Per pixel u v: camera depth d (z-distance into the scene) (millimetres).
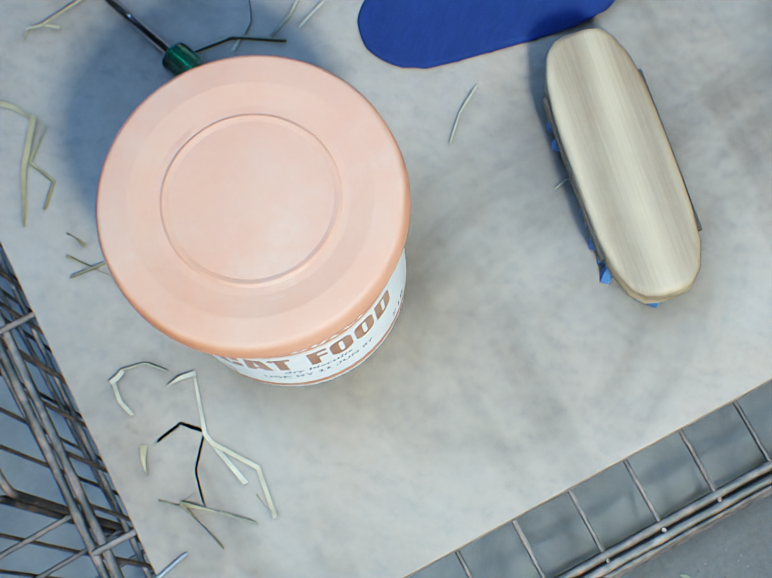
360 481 785
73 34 850
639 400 794
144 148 673
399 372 799
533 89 840
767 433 1570
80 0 853
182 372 800
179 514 781
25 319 820
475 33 846
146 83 842
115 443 791
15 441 1575
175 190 671
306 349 698
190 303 655
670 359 800
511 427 791
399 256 671
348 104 678
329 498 782
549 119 795
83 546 1546
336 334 698
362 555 775
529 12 849
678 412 792
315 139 675
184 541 777
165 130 676
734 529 1561
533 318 806
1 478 821
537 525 1548
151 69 845
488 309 808
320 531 778
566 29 849
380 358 801
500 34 846
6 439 1575
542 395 795
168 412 795
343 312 654
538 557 1540
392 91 840
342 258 661
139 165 672
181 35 850
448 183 826
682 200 772
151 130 675
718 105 836
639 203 772
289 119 679
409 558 774
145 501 783
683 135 832
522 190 825
